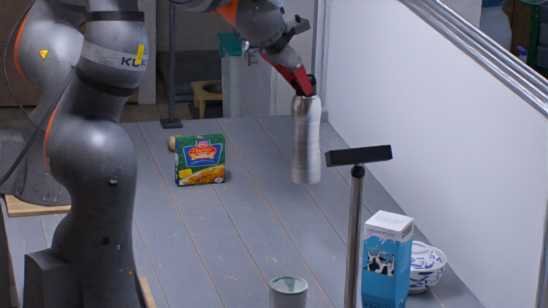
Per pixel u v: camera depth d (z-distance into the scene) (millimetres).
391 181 3759
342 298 3200
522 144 2931
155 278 3260
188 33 7161
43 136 3563
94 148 2851
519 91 2833
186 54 7019
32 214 3564
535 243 2898
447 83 3322
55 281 2948
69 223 2927
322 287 3248
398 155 3691
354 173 2604
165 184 3790
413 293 3237
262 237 3493
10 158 3631
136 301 3025
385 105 3770
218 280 3262
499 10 4960
